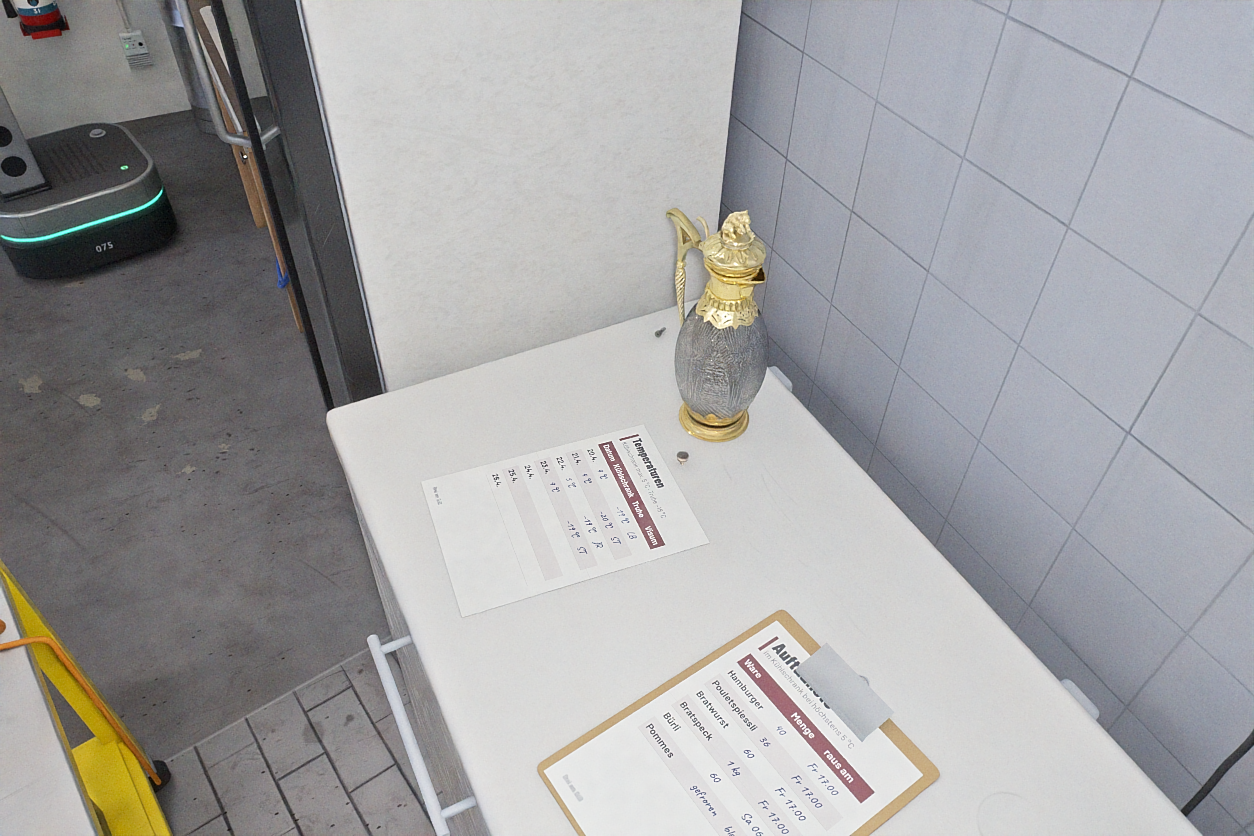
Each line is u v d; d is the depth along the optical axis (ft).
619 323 4.507
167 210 9.512
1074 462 3.279
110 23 10.883
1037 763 2.946
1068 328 3.119
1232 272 2.552
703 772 2.883
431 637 3.222
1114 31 2.644
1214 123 2.470
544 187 4.089
